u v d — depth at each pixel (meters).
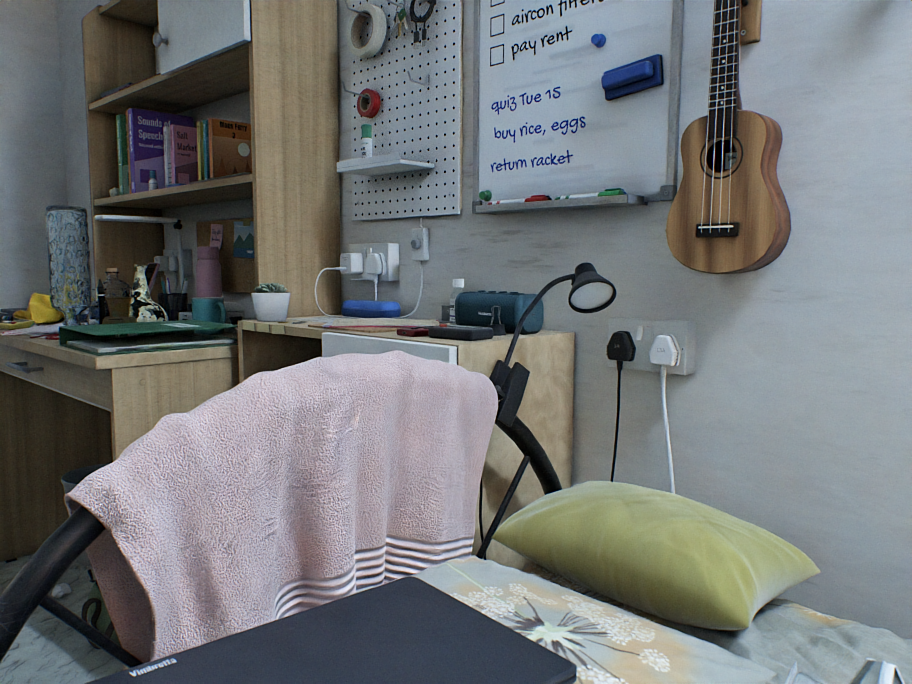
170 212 2.475
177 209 2.437
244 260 2.151
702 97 1.158
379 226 1.737
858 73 1.001
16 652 1.745
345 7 1.763
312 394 0.824
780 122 1.078
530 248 1.423
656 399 1.256
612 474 1.271
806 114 1.052
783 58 1.068
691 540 0.885
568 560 0.986
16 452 2.259
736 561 0.854
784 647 0.849
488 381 1.059
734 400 1.159
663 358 1.180
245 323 1.587
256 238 1.672
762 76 1.091
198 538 0.749
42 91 3.107
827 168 1.038
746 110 1.042
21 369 1.760
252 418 0.777
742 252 1.060
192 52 1.779
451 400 0.984
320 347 1.752
